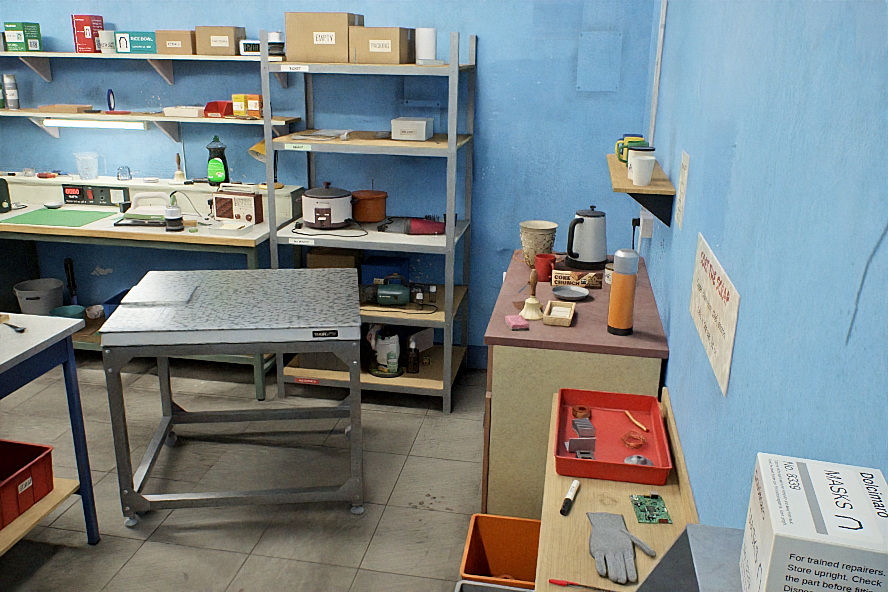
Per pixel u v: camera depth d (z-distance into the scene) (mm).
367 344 4201
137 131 4340
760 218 1286
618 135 3882
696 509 1673
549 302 2589
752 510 690
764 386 1185
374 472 3312
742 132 1476
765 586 594
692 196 2048
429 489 3191
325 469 3329
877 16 828
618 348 2299
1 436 3559
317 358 4002
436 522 2970
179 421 3542
